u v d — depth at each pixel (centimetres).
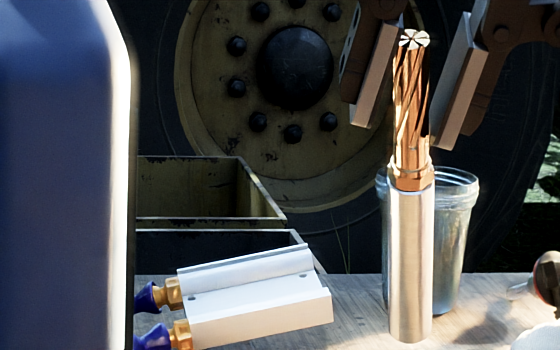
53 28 42.1
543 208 504.6
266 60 314.5
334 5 316.0
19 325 42.7
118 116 43.0
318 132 323.7
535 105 315.2
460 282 85.2
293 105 318.0
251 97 319.1
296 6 314.4
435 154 315.5
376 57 41.3
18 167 41.7
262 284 70.5
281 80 315.1
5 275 42.3
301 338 73.2
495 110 313.2
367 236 315.5
